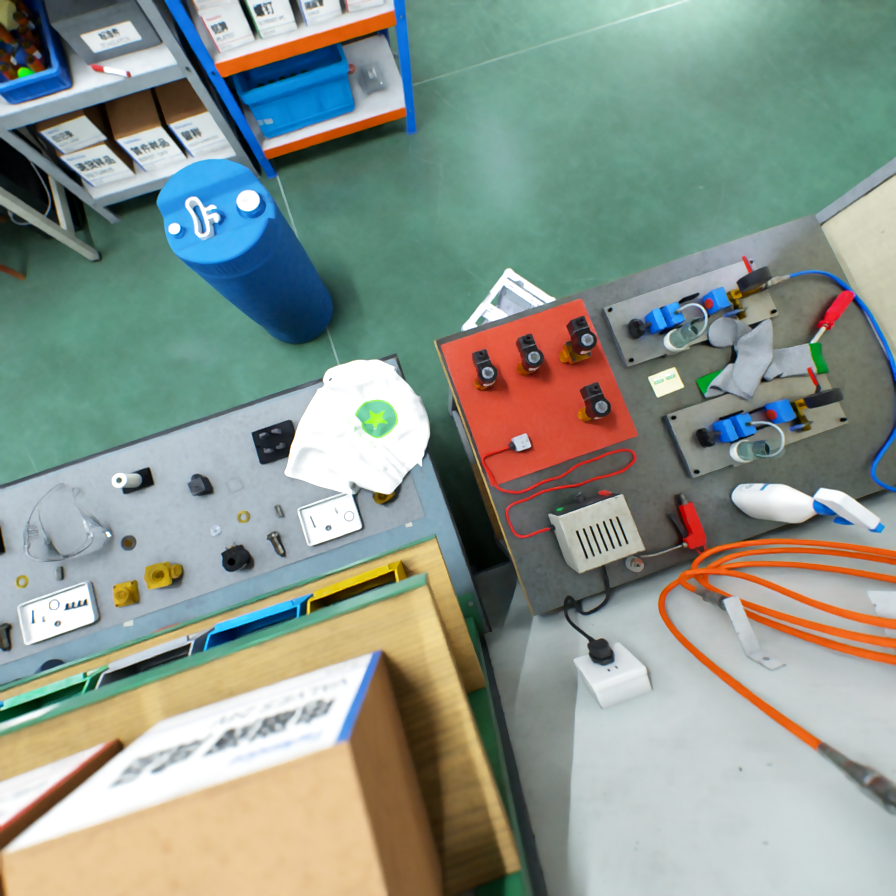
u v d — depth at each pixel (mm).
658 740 461
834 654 498
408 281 1789
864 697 424
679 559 858
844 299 901
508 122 1887
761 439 874
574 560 771
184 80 1583
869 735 382
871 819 315
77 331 1768
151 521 872
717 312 908
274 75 1750
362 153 1871
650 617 742
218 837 195
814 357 891
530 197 1838
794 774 370
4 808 249
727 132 1875
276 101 1585
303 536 866
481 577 1423
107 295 1788
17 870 193
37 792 255
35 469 1691
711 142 1868
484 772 298
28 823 234
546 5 1967
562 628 820
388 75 1763
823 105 1890
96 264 1807
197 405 1723
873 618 433
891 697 414
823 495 669
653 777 417
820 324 910
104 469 887
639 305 915
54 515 875
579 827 391
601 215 1825
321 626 311
